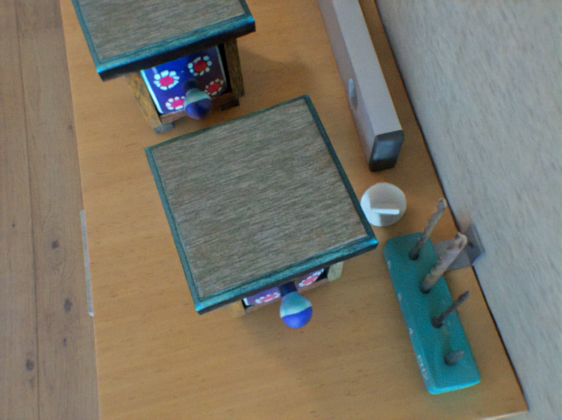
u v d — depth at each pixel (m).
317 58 0.540
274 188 0.352
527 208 0.353
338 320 0.441
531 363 0.399
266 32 0.553
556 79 0.297
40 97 1.564
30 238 1.404
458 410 0.415
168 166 0.360
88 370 1.278
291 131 0.368
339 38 0.502
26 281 1.362
